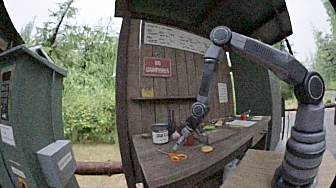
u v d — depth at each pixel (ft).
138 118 2.967
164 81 3.421
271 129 2.991
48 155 0.881
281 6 1.960
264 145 2.718
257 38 3.410
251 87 4.082
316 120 0.238
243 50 0.840
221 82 4.609
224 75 4.782
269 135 3.031
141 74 3.140
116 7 3.043
